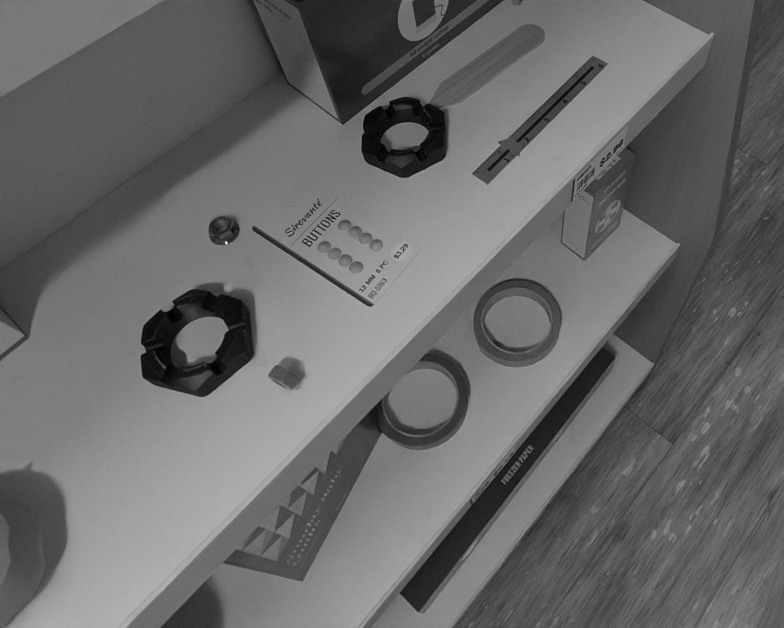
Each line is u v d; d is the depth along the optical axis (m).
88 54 0.417
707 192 0.720
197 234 0.466
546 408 0.724
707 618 1.036
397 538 0.649
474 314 0.757
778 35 1.745
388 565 0.636
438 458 0.690
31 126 0.415
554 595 1.054
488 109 0.528
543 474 1.030
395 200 0.481
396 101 0.508
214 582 0.629
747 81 0.600
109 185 0.482
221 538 0.364
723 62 0.583
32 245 0.461
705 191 0.721
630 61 0.556
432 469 0.684
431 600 0.915
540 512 0.997
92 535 0.362
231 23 0.487
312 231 0.466
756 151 1.536
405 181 0.490
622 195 0.770
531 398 0.723
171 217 0.474
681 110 0.661
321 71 0.472
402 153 0.480
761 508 1.121
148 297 0.440
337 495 0.639
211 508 0.369
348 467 0.641
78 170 0.457
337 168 0.497
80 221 0.473
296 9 0.428
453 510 0.662
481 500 0.955
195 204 0.480
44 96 0.411
